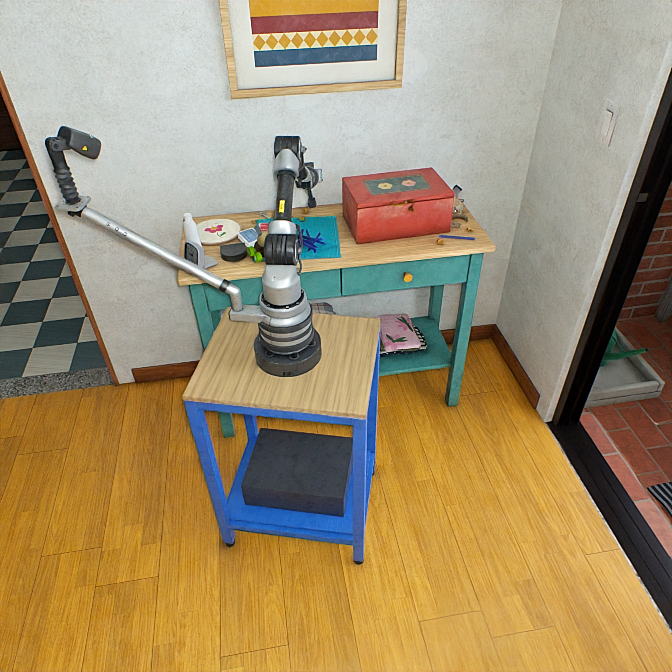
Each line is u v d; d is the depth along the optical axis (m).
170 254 1.299
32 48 1.589
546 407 2.179
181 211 1.974
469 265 1.850
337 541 1.708
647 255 2.463
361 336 1.539
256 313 1.357
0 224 3.565
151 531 1.881
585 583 1.716
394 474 2.038
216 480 1.598
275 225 1.305
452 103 1.889
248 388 1.394
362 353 1.485
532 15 1.753
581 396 2.132
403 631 1.619
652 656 1.555
